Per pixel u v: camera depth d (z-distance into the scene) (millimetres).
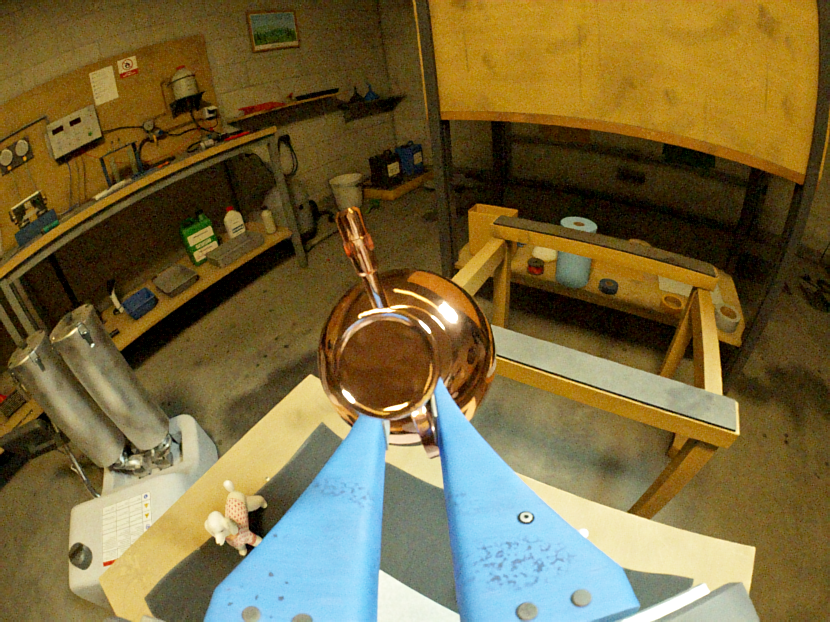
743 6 380
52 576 586
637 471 910
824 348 1033
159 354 1645
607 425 1072
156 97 1502
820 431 736
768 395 968
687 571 273
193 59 1587
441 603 317
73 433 661
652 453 945
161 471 856
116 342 1332
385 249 2274
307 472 479
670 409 431
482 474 94
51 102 963
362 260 128
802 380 953
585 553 62
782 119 485
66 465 1026
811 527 495
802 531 507
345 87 2740
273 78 2149
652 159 2256
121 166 1483
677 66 608
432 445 133
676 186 2263
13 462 972
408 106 3205
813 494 576
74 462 767
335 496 89
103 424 763
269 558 68
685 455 470
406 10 2556
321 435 533
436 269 2004
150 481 659
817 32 262
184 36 1472
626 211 2482
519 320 1574
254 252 1881
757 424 891
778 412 891
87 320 625
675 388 459
